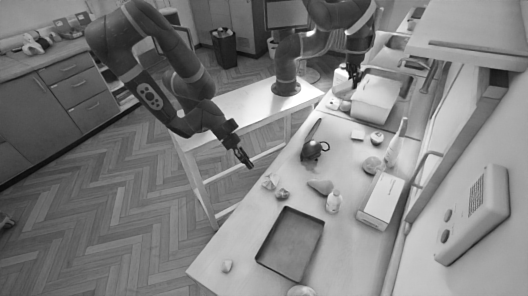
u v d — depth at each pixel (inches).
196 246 76.16
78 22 113.06
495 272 12.64
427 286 20.59
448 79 58.01
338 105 61.81
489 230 14.34
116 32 30.49
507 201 13.69
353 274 34.87
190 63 38.59
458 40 21.81
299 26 56.67
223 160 101.02
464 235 15.45
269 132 111.76
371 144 52.78
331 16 34.62
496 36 21.94
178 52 36.10
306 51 56.11
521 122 16.14
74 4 112.20
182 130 40.31
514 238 12.24
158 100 36.52
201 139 55.42
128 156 105.15
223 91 137.63
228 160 100.90
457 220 16.80
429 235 25.44
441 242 17.61
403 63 77.05
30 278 71.85
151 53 160.11
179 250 75.50
